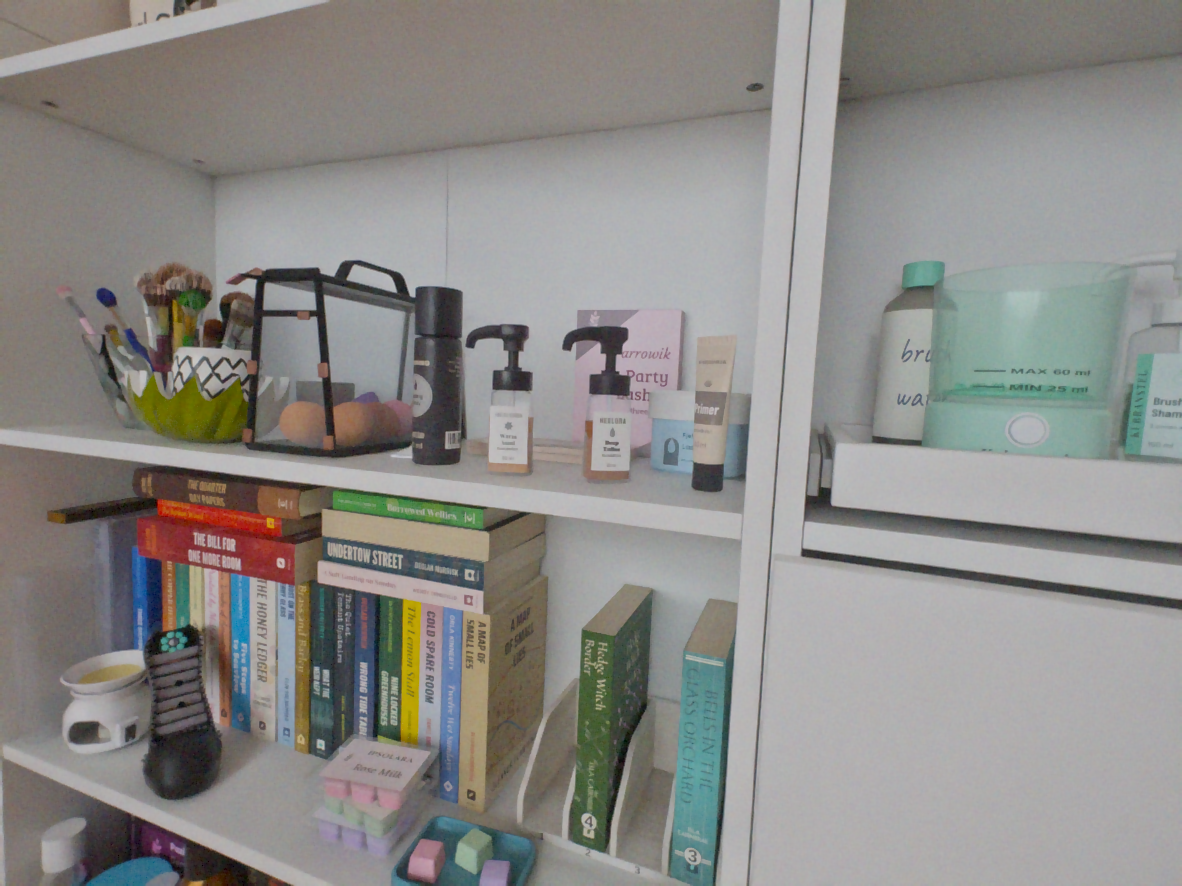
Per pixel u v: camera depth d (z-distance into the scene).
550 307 0.642
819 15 0.305
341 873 0.490
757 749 0.364
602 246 0.616
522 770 0.626
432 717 0.575
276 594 0.643
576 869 0.503
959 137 0.496
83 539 0.695
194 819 0.543
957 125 0.496
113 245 0.702
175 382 0.544
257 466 0.477
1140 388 0.395
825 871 0.316
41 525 0.657
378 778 0.509
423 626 0.572
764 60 0.468
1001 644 0.279
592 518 0.374
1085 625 0.267
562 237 0.631
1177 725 0.258
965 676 0.286
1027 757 0.279
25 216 0.626
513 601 0.587
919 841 0.298
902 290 0.519
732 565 0.590
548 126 0.603
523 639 0.615
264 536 0.621
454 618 0.559
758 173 0.555
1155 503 0.273
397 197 0.704
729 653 0.481
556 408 0.648
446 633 0.563
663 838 0.493
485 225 0.664
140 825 0.754
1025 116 0.479
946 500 0.302
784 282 0.320
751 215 0.560
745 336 0.570
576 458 0.520
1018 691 0.278
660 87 0.516
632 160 0.598
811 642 0.310
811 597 0.309
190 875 0.600
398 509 0.577
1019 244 0.486
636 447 0.593
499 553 0.560
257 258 0.792
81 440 0.557
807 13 0.307
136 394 0.540
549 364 0.648
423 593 0.566
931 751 0.293
